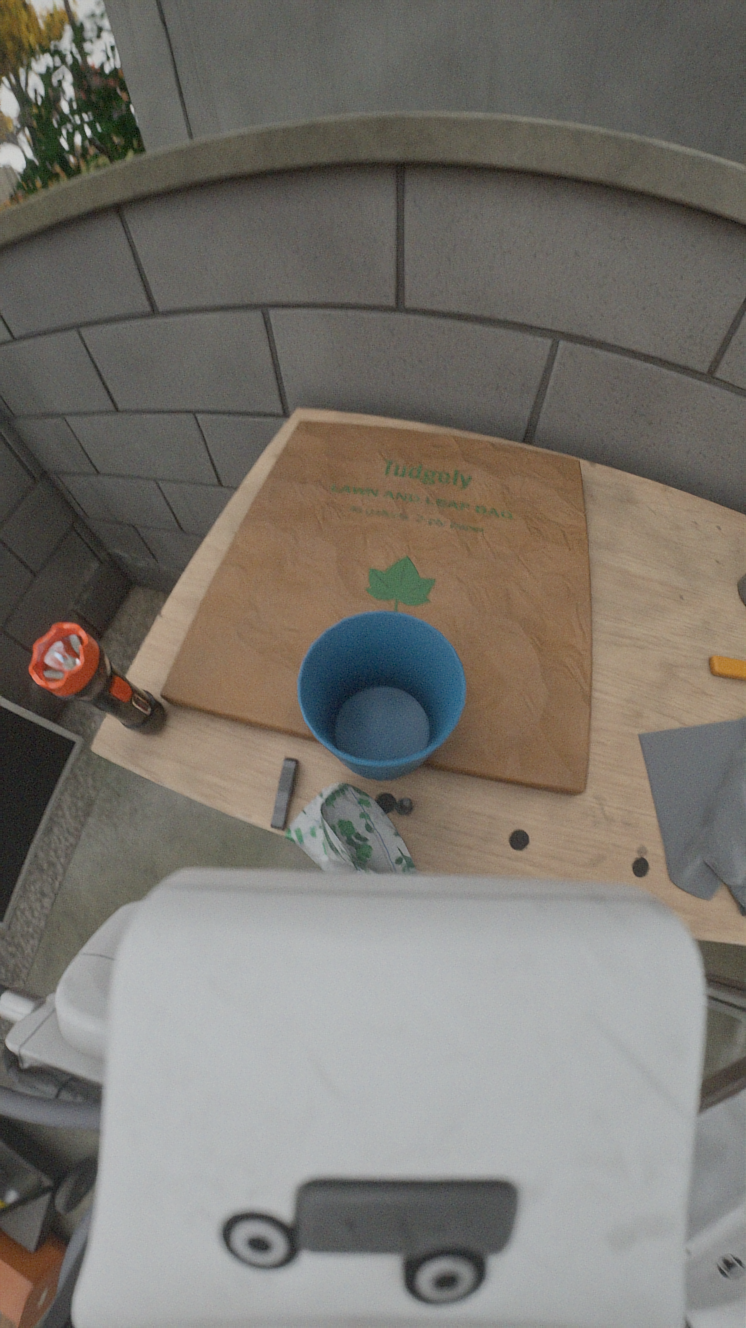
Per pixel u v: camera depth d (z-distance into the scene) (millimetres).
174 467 876
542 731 349
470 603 408
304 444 534
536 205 294
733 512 481
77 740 1271
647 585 433
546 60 462
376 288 435
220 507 967
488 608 405
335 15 457
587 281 345
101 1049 76
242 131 270
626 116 512
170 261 444
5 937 1005
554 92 521
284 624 411
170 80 615
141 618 1499
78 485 1041
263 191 344
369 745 352
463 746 349
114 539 1273
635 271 314
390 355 520
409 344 497
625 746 357
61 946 1002
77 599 1302
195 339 564
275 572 439
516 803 345
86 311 536
